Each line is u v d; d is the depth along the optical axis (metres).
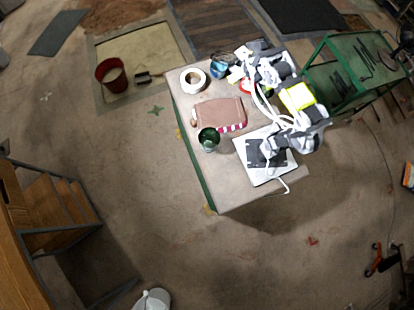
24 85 1.956
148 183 1.691
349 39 1.091
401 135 1.827
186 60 1.993
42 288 0.622
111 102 1.875
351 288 1.446
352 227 1.593
